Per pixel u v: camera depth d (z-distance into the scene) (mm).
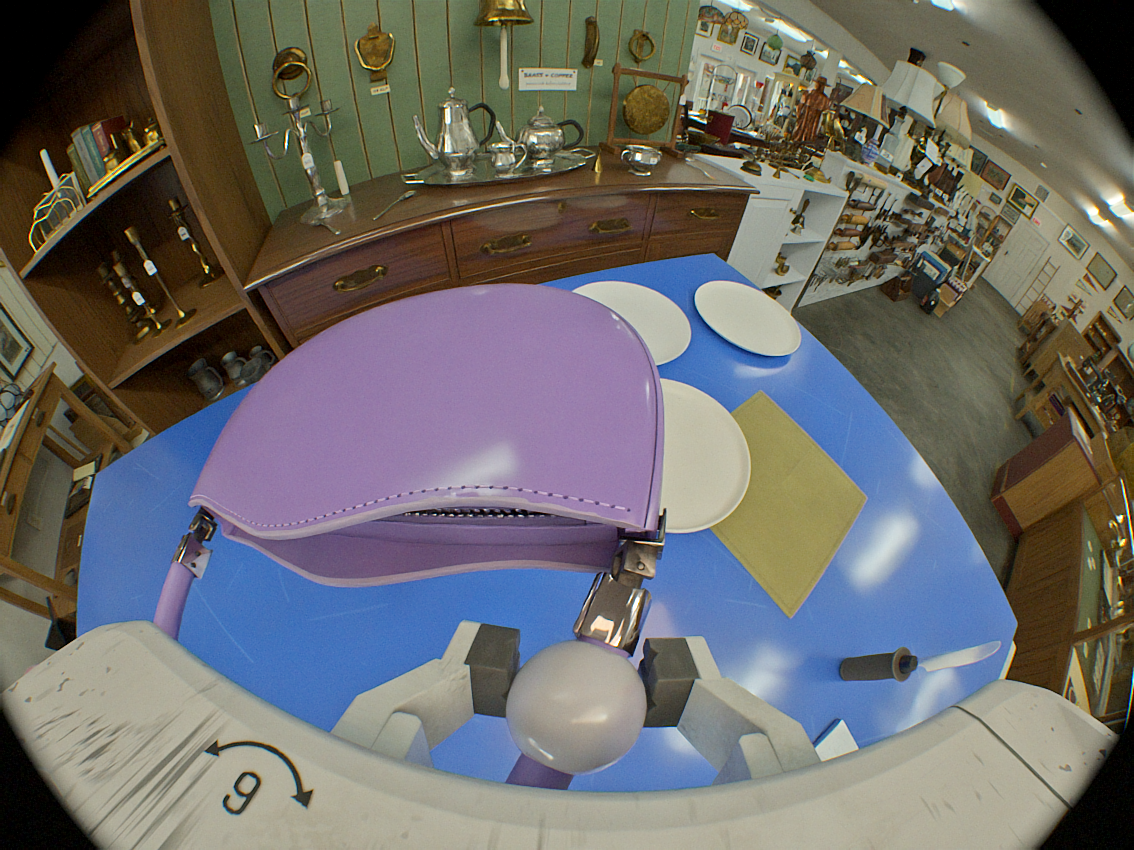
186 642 284
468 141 669
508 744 299
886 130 3020
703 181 822
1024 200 2781
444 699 56
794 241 1340
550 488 87
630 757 293
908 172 1481
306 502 90
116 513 360
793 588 410
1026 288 3694
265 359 883
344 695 306
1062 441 750
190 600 323
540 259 809
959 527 451
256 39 301
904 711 278
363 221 582
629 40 693
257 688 281
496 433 97
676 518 460
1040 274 3176
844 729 277
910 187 1521
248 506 93
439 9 466
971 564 402
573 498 85
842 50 2762
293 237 566
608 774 281
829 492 499
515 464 91
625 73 730
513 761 287
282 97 451
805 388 634
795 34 3346
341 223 585
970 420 1622
